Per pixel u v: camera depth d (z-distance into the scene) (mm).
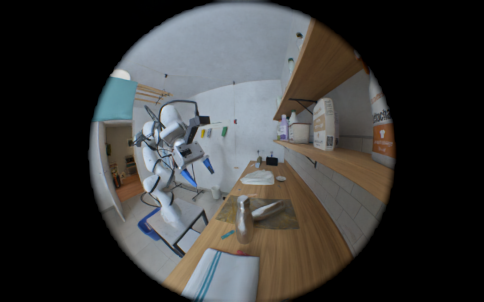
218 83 1452
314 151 192
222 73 1153
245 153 1737
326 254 123
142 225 593
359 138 156
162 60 512
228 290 75
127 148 2268
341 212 199
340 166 97
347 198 190
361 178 51
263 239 288
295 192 617
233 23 293
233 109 1635
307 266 115
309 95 375
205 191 2149
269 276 122
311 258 140
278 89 1353
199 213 607
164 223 416
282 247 232
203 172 2089
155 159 467
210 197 1909
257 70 1099
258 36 457
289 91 381
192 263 155
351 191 178
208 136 1789
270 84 1367
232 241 285
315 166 501
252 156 1714
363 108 112
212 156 1936
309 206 435
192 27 246
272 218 406
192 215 570
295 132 423
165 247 553
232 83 1501
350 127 198
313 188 496
